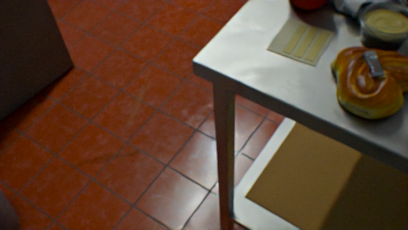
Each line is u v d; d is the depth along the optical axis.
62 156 1.732
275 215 1.316
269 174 1.402
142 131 1.784
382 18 0.805
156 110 1.847
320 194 1.349
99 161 1.707
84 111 1.866
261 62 0.807
